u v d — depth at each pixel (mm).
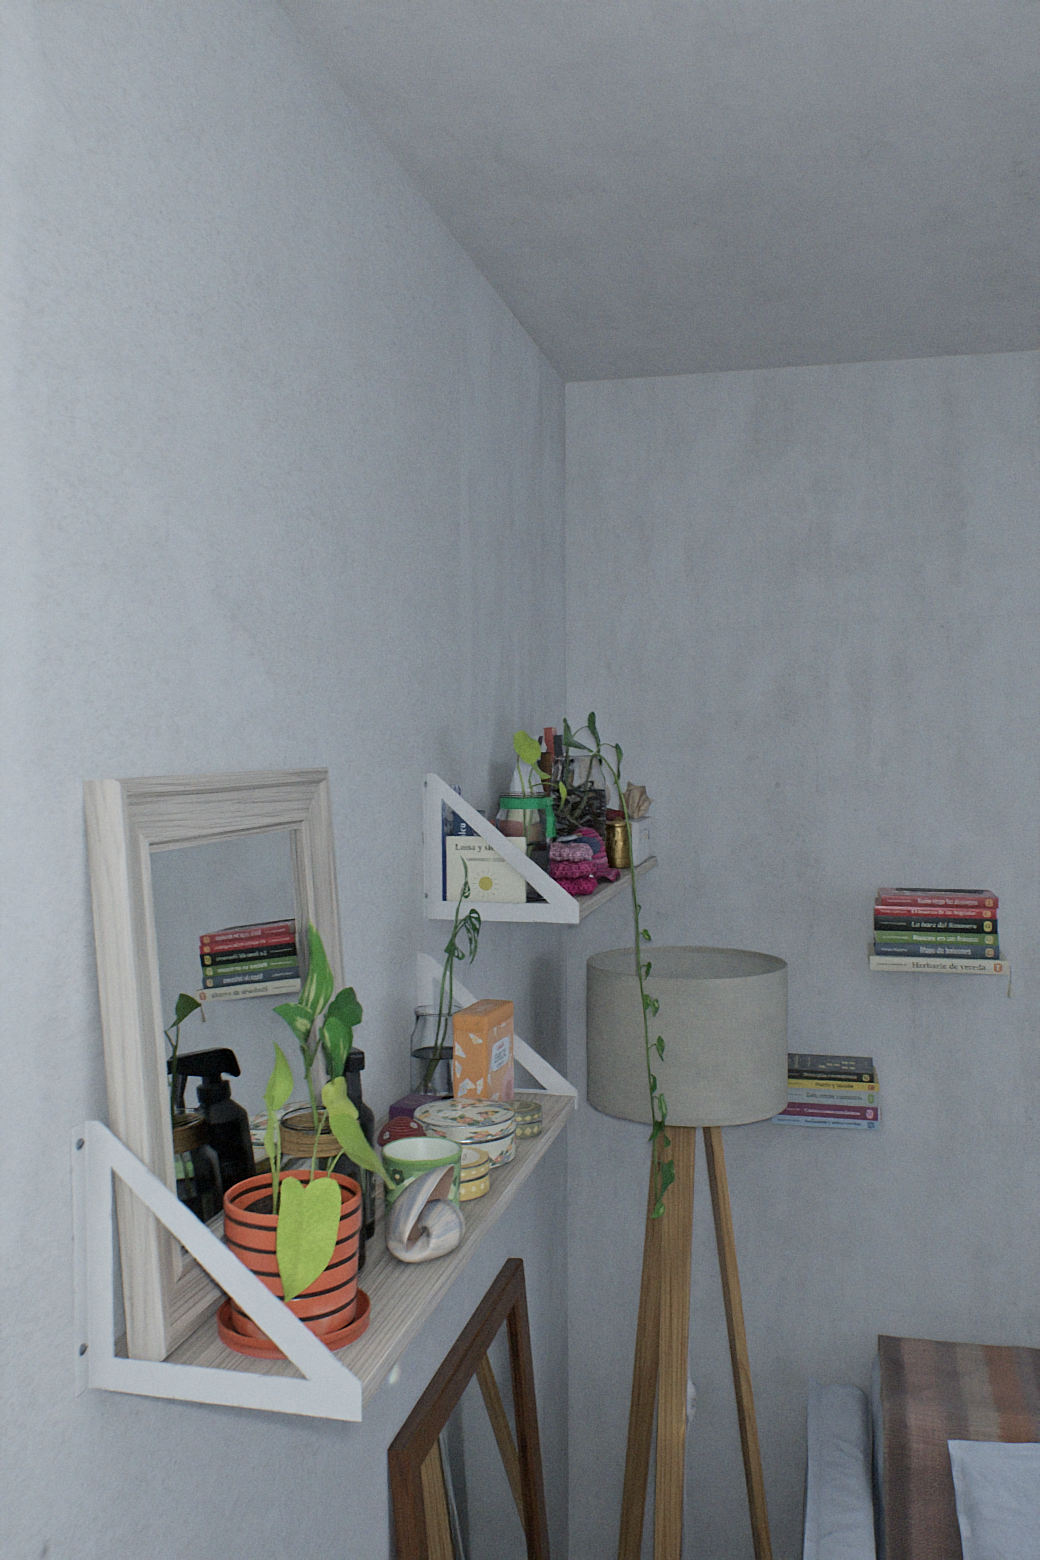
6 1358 848
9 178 848
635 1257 2600
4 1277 845
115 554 973
